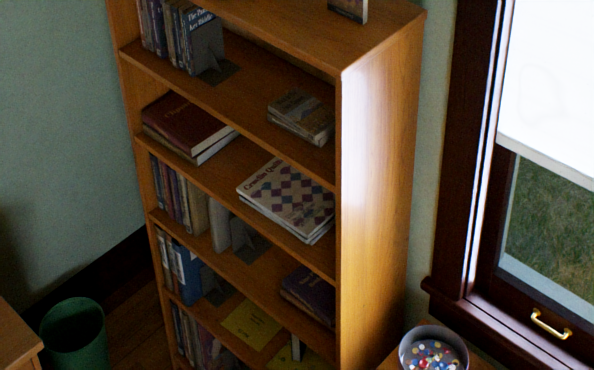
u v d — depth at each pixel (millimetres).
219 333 2675
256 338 2649
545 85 1664
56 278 3174
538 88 1680
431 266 2182
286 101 1991
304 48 1660
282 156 1906
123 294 3415
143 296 3402
